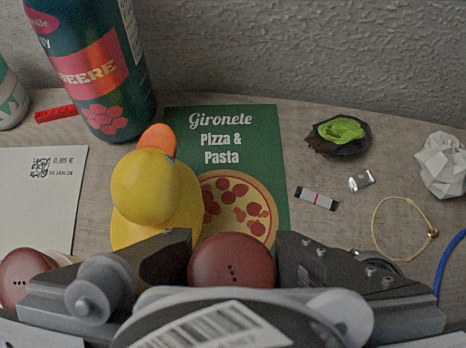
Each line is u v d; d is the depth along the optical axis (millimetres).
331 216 267
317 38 250
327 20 231
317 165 284
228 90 326
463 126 317
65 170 278
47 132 296
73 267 104
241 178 278
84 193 272
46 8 145
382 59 257
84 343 76
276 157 286
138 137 293
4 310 82
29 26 247
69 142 291
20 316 78
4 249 247
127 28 193
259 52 274
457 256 251
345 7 216
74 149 286
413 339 76
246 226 263
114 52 195
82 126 298
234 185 275
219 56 283
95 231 260
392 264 179
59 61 186
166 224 217
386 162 286
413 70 261
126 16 186
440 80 263
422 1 191
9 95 266
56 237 254
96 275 76
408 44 235
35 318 78
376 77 280
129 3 186
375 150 291
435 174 242
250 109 304
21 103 287
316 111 306
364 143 280
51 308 80
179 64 297
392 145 294
